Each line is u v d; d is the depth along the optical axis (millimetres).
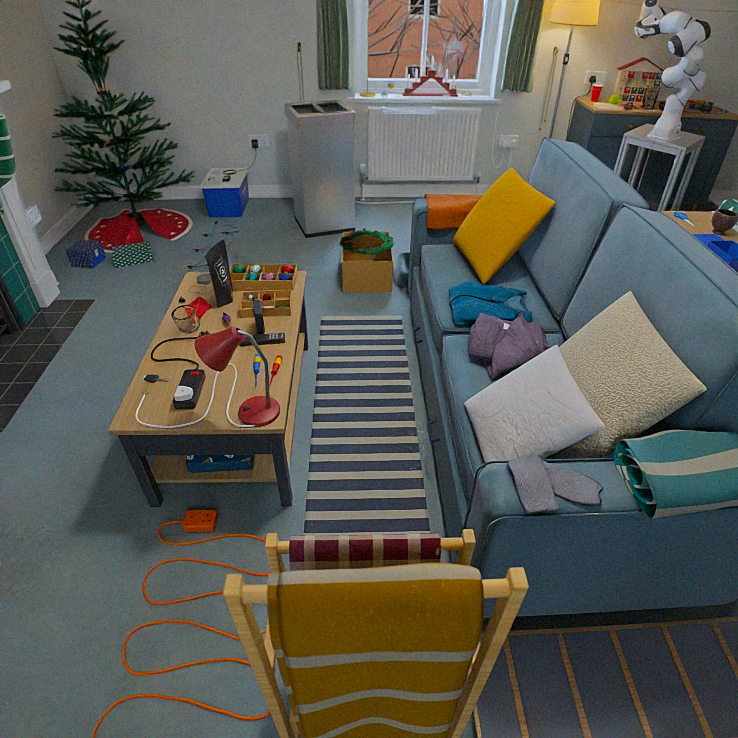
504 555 1238
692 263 1300
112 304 2886
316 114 3082
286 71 3571
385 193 4154
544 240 2141
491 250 2161
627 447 1257
